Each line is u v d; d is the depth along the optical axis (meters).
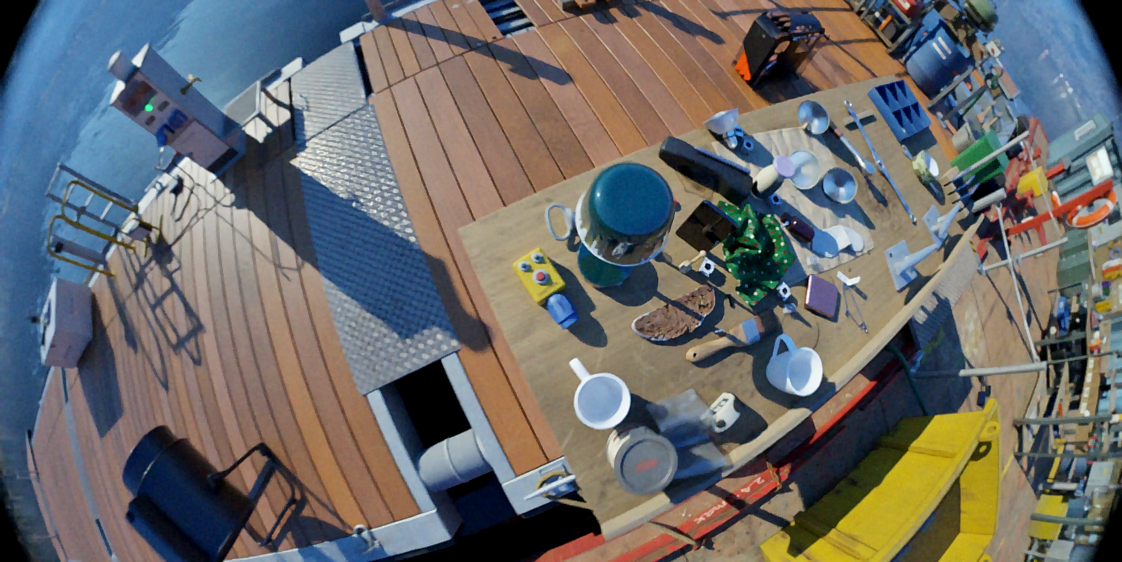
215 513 0.834
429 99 1.697
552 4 1.839
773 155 0.770
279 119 1.701
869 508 0.965
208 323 1.473
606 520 0.629
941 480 0.727
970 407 1.397
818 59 1.831
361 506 1.341
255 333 1.471
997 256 1.611
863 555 0.752
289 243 1.555
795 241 0.731
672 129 1.671
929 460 0.903
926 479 0.834
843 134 0.750
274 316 1.488
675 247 0.725
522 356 0.685
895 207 0.759
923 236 0.747
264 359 1.449
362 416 1.417
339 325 1.481
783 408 0.667
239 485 1.318
